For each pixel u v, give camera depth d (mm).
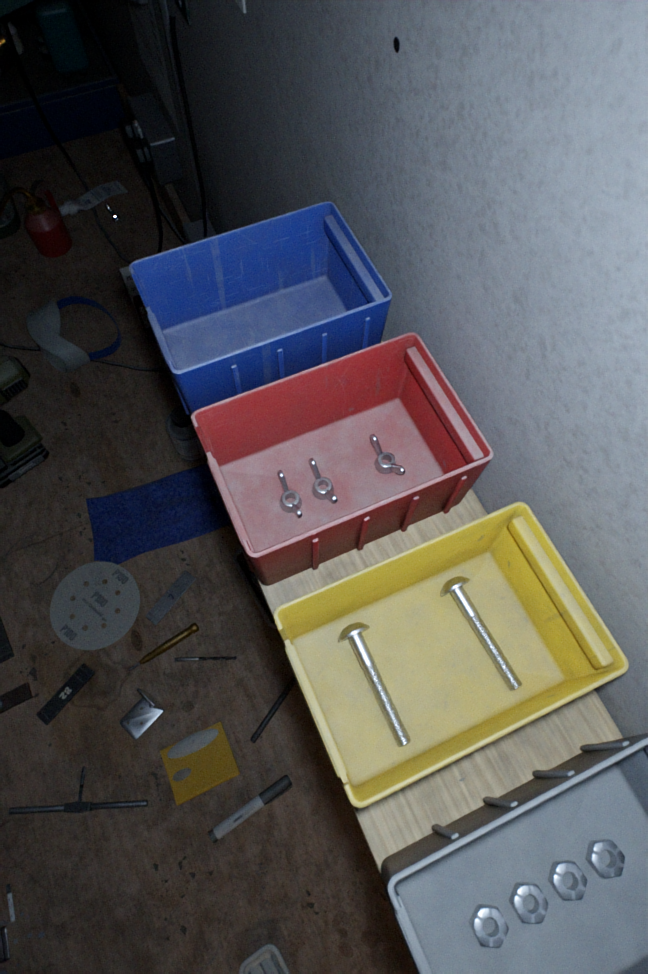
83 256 1324
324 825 867
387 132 359
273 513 418
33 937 808
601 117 215
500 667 367
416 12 291
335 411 435
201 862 847
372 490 426
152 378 1190
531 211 268
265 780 891
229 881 837
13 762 898
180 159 1081
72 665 958
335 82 398
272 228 444
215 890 833
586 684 307
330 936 812
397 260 412
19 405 1161
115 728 919
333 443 441
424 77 304
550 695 334
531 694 368
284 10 431
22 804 875
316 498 423
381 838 339
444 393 386
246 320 489
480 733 316
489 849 334
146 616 988
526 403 329
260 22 482
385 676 373
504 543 383
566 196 245
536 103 241
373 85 354
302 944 808
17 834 859
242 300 491
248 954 803
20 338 1228
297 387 390
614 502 290
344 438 443
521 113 251
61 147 1357
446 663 376
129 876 839
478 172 292
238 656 966
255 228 438
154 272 432
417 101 318
